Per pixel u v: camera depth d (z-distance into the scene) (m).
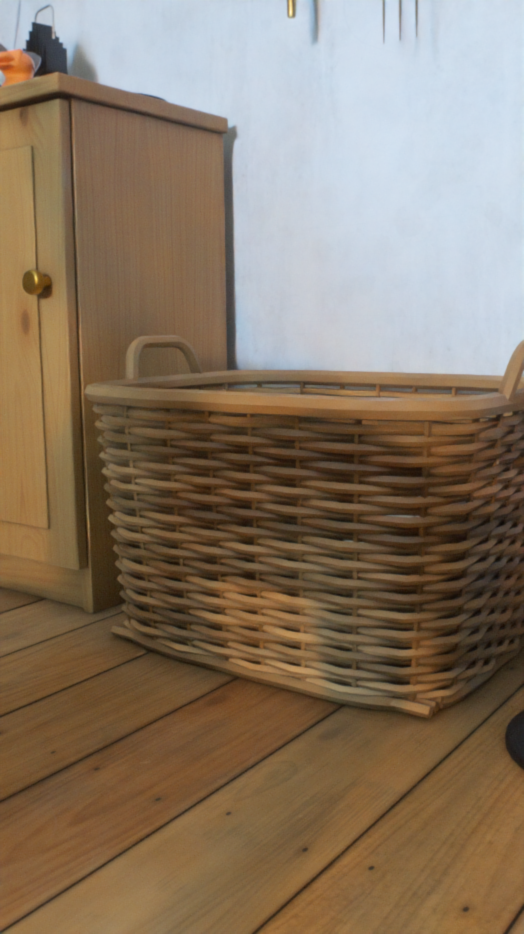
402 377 1.157
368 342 1.240
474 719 0.843
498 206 1.108
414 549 0.820
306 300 1.288
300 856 0.628
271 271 1.317
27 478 1.167
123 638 1.074
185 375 1.186
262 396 0.849
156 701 0.894
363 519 0.824
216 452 0.907
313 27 1.222
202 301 1.291
